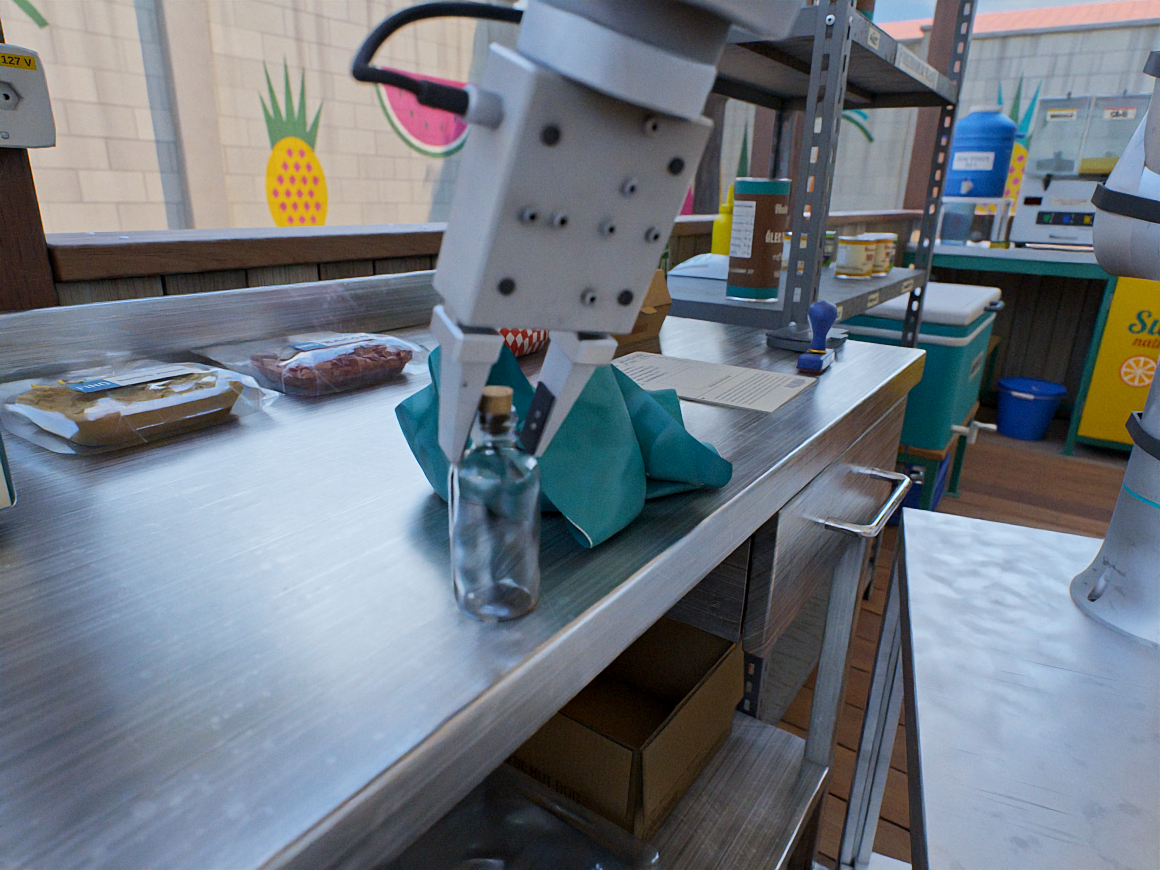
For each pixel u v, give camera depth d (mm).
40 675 276
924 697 569
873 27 1037
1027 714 553
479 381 279
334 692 272
